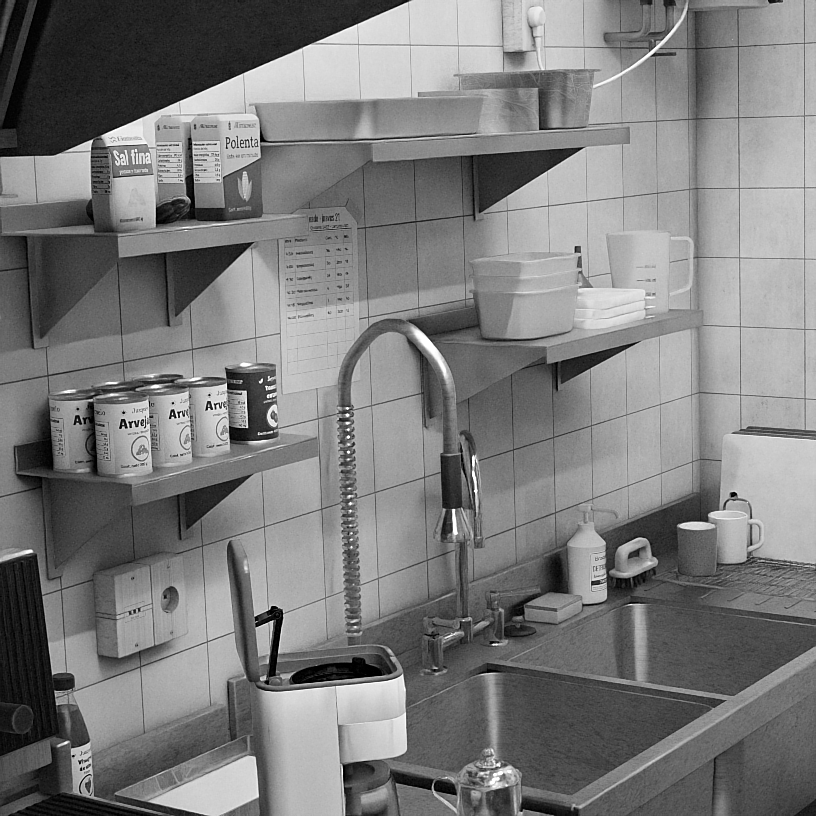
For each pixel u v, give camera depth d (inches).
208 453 105.29
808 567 153.18
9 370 102.28
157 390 103.66
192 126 104.96
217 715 116.90
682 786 119.78
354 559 123.70
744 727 122.32
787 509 157.46
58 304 102.58
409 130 114.23
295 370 122.33
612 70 153.63
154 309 111.27
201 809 107.27
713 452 169.91
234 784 111.09
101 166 97.91
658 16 159.42
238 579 90.50
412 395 133.34
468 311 138.08
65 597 106.74
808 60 159.72
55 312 102.80
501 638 138.48
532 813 105.43
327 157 113.66
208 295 115.09
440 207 134.77
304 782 92.15
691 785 120.85
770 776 131.19
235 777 112.26
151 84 91.88
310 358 123.53
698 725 119.26
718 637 147.06
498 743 133.92
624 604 160.75
